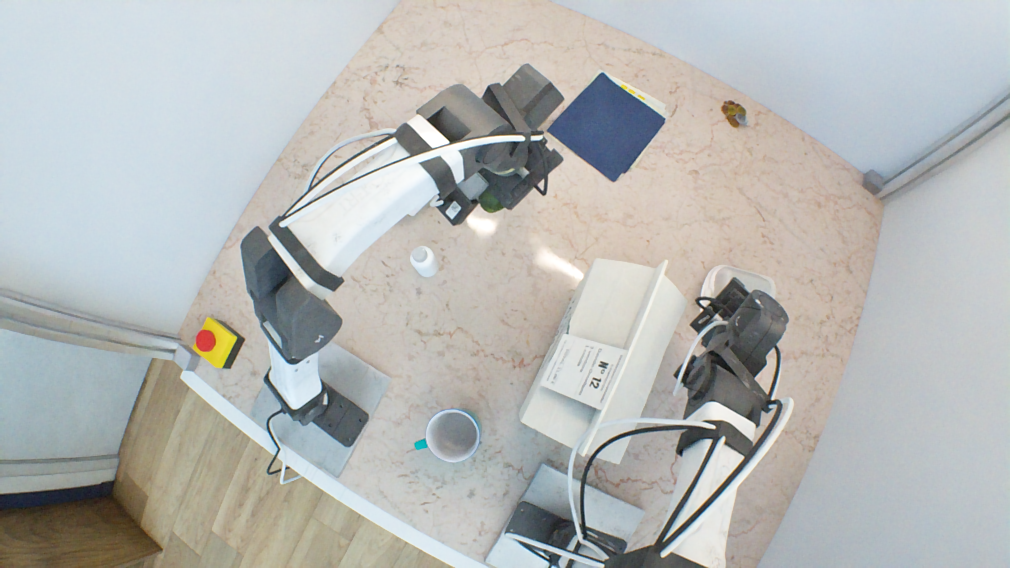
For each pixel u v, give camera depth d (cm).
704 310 62.3
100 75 40.6
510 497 75.4
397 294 82.9
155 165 58.6
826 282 83.6
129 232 58.7
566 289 83.2
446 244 84.9
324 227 39.7
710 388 46.6
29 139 33.2
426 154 33.5
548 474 74.8
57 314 45.3
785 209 86.9
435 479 76.0
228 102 67.6
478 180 60.9
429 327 81.7
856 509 55.6
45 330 42.9
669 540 31.8
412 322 81.8
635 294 58.8
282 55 73.8
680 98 92.0
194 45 54.0
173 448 143.1
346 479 75.7
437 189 45.4
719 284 79.1
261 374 79.5
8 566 52.2
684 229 85.7
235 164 77.4
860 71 67.0
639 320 54.1
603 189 87.3
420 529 74.0
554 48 94.4
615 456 58.6
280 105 81.0
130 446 142.2
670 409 78.6
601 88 89.9
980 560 25.0
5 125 28.2
